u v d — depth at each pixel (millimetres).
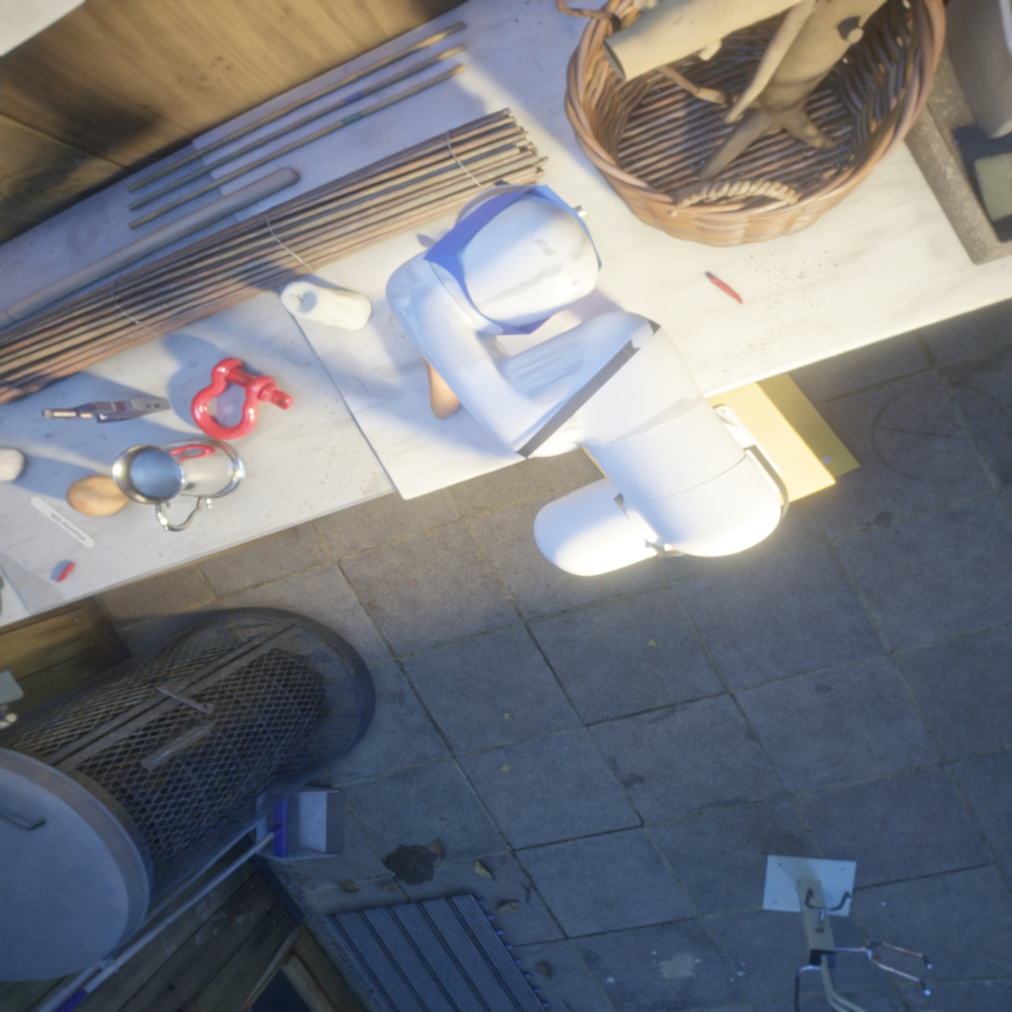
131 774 1461
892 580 1813
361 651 2141
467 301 475
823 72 673
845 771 1931
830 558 1831
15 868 1289
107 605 2281
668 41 525
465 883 2229
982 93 741
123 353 1057
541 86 871
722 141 836
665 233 863
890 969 1724
